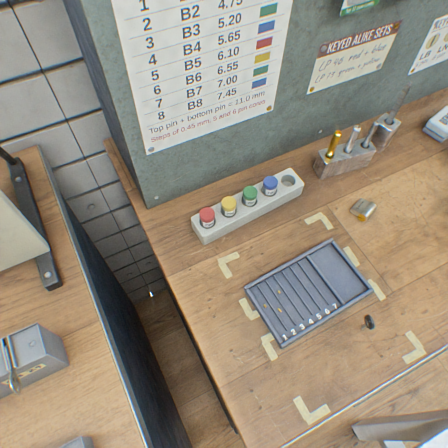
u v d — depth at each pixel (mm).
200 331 544
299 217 639
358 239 620
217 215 604
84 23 379
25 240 492
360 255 606
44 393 465
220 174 660
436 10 577
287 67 524
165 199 642
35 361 418
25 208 572
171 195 641
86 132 691
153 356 1261
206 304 564
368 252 608
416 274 591
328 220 635
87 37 406
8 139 640
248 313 556
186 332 1399
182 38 410
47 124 640
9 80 562
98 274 789
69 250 560
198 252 605
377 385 511
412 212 646
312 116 649
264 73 511
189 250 607
